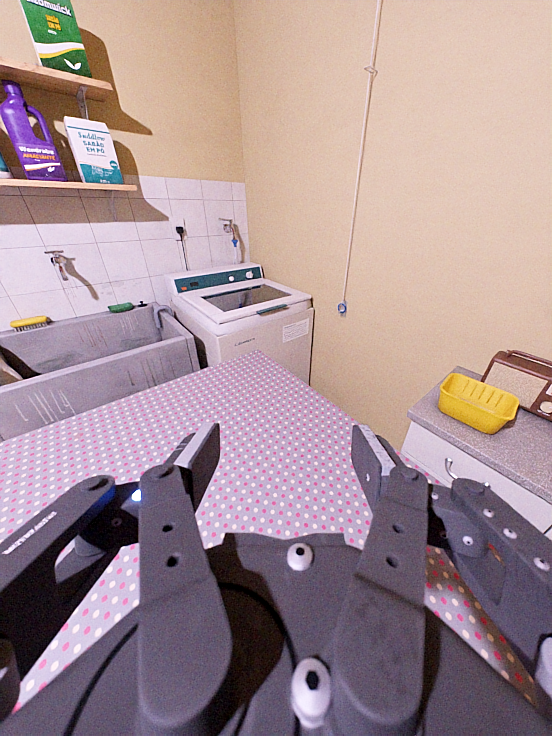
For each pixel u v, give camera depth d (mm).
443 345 1016
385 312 1166
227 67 1344
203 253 1646
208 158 1454
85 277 1308
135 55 1117
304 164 1244
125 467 600
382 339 1225
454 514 78
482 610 401
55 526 64
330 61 996
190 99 1298
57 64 915
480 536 77
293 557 57
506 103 685
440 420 737
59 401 941
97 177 1096
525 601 57
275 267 1680
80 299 1331
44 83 937
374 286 1166
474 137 754
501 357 789
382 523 61
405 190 940
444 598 412
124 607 395
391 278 1092
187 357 1211
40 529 63
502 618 63
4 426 865
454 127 781
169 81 1221
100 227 1268
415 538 57
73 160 1123
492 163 742
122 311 1414
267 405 793
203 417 744
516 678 344
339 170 1114
